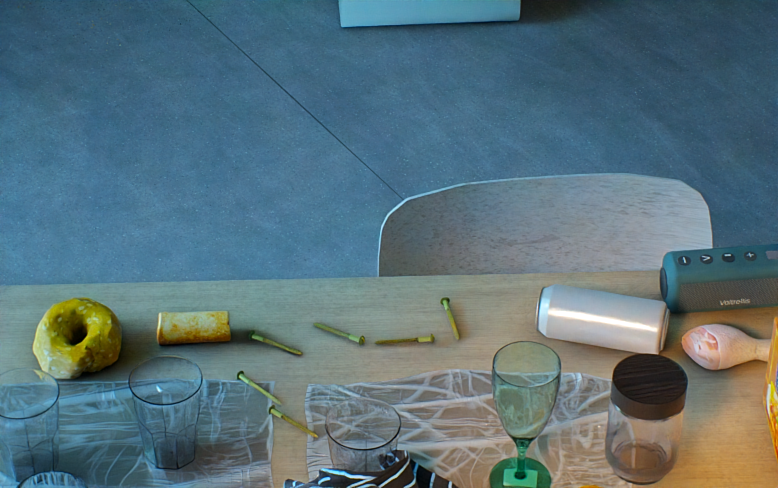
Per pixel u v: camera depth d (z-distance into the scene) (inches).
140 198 163.82
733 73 176.46
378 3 178.27
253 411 102.26
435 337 106.31
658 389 95.65
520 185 112.53
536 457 99.80
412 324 107.06
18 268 157.46
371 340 106.15
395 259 112.43
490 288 109.16
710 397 102.90
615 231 113.97
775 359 99.58
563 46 179.51
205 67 177.27
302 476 98.94
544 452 100.08
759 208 162.67
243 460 99.72
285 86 175.14
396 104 173.16
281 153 168.15
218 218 161.91
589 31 181.25
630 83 175.37
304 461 99.69
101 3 184.81
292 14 183.34
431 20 179.83
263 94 174.28
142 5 184.53
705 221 113.16
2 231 160.79
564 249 114.27
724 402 102.62
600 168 166.56
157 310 107.92
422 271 113.29
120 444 100.55
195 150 168.49
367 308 108.00
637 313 103.84
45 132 170.40
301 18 182.86
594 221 113.71
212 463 99.57
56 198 163.85
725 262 106.60
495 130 170.41
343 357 105.20
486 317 107.45
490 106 172.92
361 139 169.53
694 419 101.73
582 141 169.27
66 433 101.12
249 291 109.04
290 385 103.66
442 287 109.23
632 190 113.02
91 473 99.09
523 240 113.82
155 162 167.31
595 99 173.64
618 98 173.75
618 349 105.57
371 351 105.53
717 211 162.40
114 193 164.31
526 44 179.75
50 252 158.87
